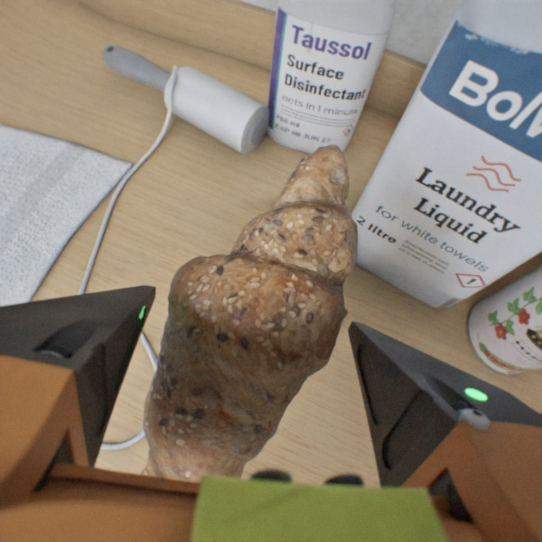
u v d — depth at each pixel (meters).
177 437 0.105
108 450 0.237
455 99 0.156
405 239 0.253
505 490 0.056
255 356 0.101
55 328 0.071
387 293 0.310
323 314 0.109
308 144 0.357
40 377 0.052
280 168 0.360
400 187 0.218
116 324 0.081
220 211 0.331
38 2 0.439
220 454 0.108
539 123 0.143
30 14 0.428
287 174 0.357
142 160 0.343
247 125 0.323
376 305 0.304
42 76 0.390
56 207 0.311
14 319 0.070
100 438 0.079
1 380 0.050
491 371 0.288
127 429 0.245
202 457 0.106
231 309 0.103
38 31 0.419
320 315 0.108
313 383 0.271
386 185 0.224
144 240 0.310
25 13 0.427
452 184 0.194
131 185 0.334
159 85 0.357
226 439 0.105
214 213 0.329
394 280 0.302
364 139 0.389
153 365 0.262
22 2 0.433
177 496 0.057
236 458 0.112
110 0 0.426
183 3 0.387
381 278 0.312
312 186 0.129
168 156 0.353
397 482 0.083
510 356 0.258
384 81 0.376
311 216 0.117
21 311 0.075
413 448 0.080
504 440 0.065
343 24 0.243
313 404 0.264
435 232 0.231
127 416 0.248
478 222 0.204
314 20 0.246
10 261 0.285
